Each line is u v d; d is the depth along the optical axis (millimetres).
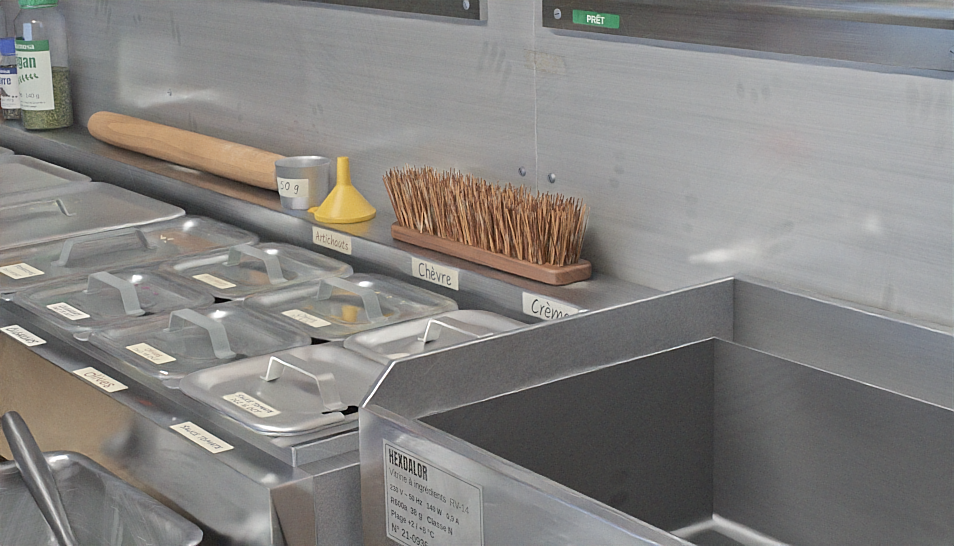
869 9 1241
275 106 2051
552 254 1547
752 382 1375
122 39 2384
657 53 1475
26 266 1840
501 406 1292
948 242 1248
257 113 2092
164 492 1376
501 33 1656
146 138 2224
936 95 1236
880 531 1286
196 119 2233
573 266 1542
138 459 1410
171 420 1373
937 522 1238
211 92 2185
